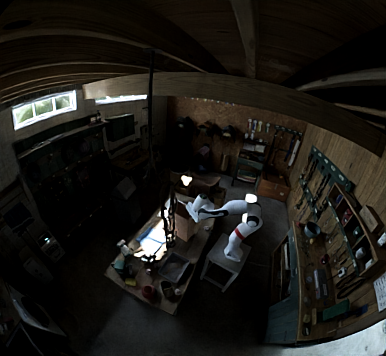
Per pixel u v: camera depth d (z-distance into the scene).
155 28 0.402
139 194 3.306
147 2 0.275
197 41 0.740
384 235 0.496
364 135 0.784
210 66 1.093
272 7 0.246
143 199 3.181
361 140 0.818
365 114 0.759
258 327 1.219
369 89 0.408
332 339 0.436
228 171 4.407
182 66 1.371
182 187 2.425
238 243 1.346
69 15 0.115
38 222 1.315
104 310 1.182
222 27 0.497
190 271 1.242
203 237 1.609
